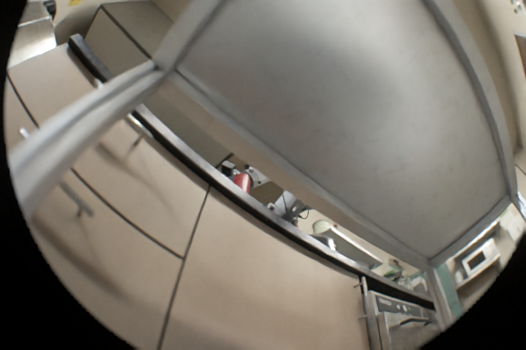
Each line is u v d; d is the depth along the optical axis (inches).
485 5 60.97
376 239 20.90
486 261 61.38
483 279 62.32
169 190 16.73
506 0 46.12
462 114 16.85
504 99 82.00
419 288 49.35
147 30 47.89
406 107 16.81
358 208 20.95
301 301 17.41
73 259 7.29
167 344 7.42
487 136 17.67
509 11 48.18
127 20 43.39
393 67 15.66
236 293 14.02
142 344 6.38
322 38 15.13
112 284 8.20
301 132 17.86
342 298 21.32
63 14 32.73
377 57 15.44
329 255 25.11
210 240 16.29
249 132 17.71
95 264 8.26
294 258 21.62
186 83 16.07
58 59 13.84
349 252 62.27
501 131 15.76
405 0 13.69
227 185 21.39
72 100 13.58
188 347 8.08
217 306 12.07
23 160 4.29
